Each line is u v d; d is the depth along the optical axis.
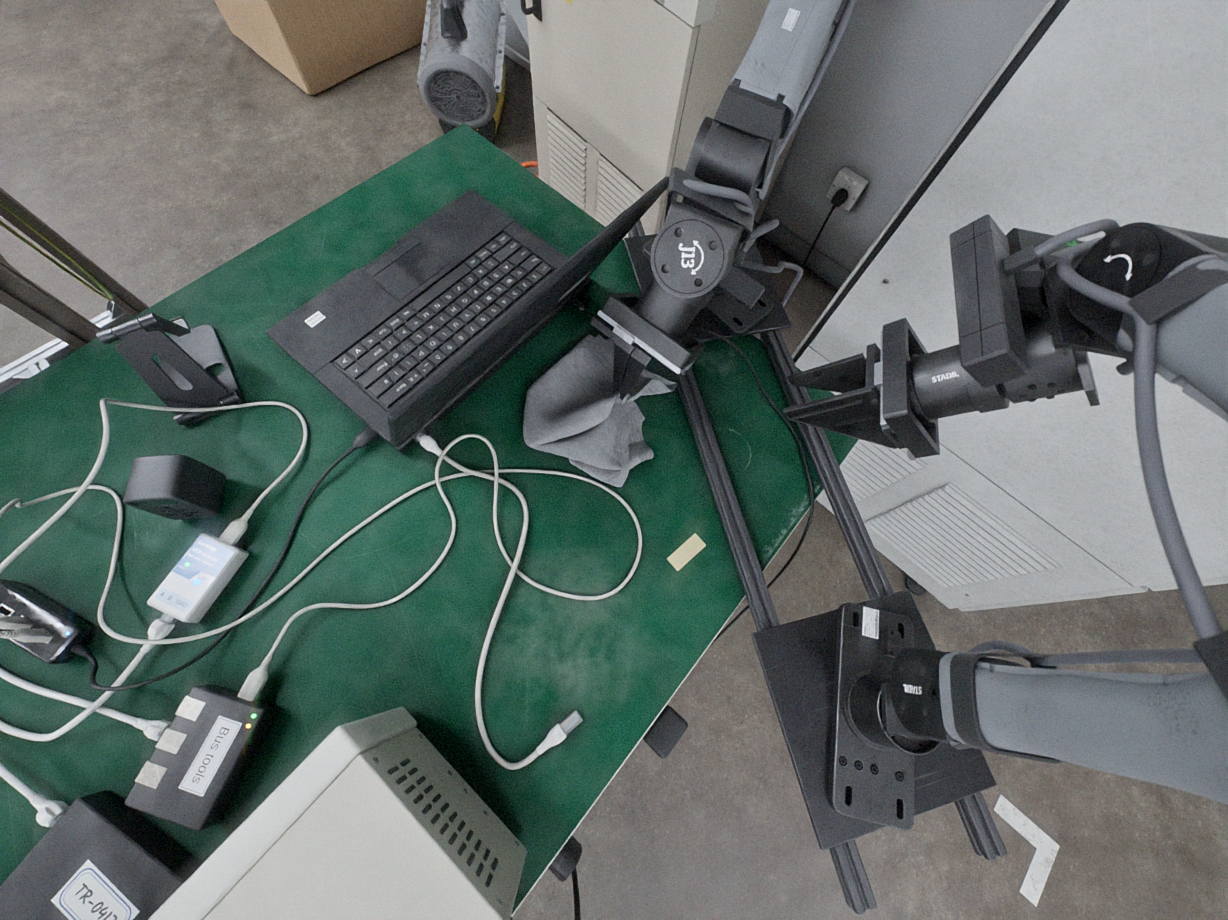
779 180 1.605
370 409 0.573
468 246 0.678
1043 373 0.349
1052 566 0.904
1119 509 0.744
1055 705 0.280
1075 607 1.356
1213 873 1.139
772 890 1.055
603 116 1.155
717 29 0.897
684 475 0.601
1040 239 0.374
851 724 0.472
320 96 1.869
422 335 0.618
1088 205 0.534
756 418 0.640
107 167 1.650
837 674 0.497
